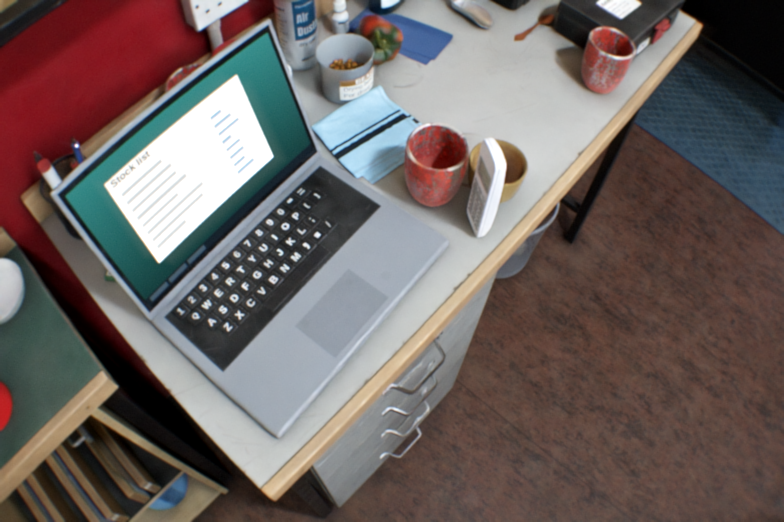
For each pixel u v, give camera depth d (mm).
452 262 768
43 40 616
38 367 665
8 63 591
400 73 942
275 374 667
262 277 728
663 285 1788
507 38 1002
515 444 1527
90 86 728
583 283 1782
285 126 753
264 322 699
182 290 715
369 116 885
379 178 829
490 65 962
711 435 1535
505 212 810
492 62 966
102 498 976
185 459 1175
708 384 1618
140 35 745
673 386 1615
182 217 677
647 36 970
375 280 733
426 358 972
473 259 771
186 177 661
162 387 1407
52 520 955
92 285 730
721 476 1469
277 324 699
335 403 669
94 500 967
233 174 716
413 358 727
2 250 735
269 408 646
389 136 866
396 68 948
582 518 1422
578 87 947
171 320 694
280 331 694
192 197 678
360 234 766
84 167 550
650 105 2193
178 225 676
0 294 712
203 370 666
